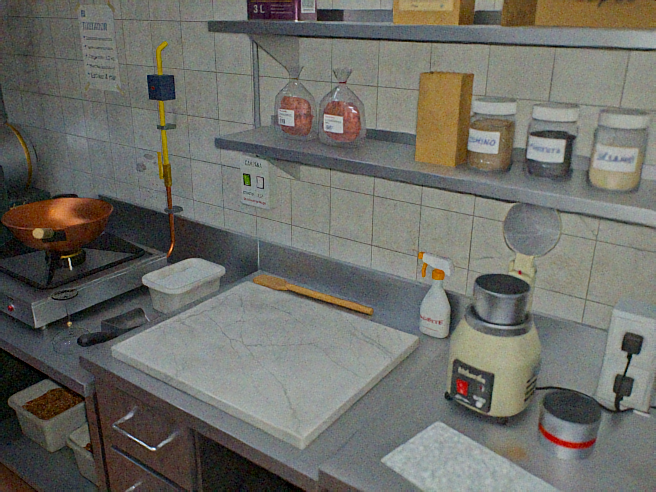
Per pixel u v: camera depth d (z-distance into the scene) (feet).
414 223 5.505
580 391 4.478
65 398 7.576
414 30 4.109
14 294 6.007
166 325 5.348
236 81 6.262
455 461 3.743
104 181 8.128
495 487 3.542
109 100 7.572
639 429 4.075
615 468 3.722
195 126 6.807
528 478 3.613
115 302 6.637
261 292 5.994
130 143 7.572
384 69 5.240
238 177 6.642
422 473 3.645
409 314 5.737
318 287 6.317
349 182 5.795
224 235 6.935
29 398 7.568
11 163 8.290
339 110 5.026
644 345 4.077
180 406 4.421
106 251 7.203
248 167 6.291
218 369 4.702
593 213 3.769
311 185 6.077
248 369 4.706
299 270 6.406
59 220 7.145
